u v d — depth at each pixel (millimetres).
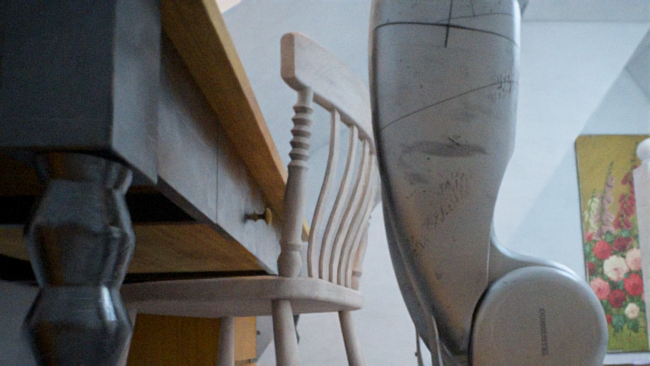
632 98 2680
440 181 277
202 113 590
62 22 325
